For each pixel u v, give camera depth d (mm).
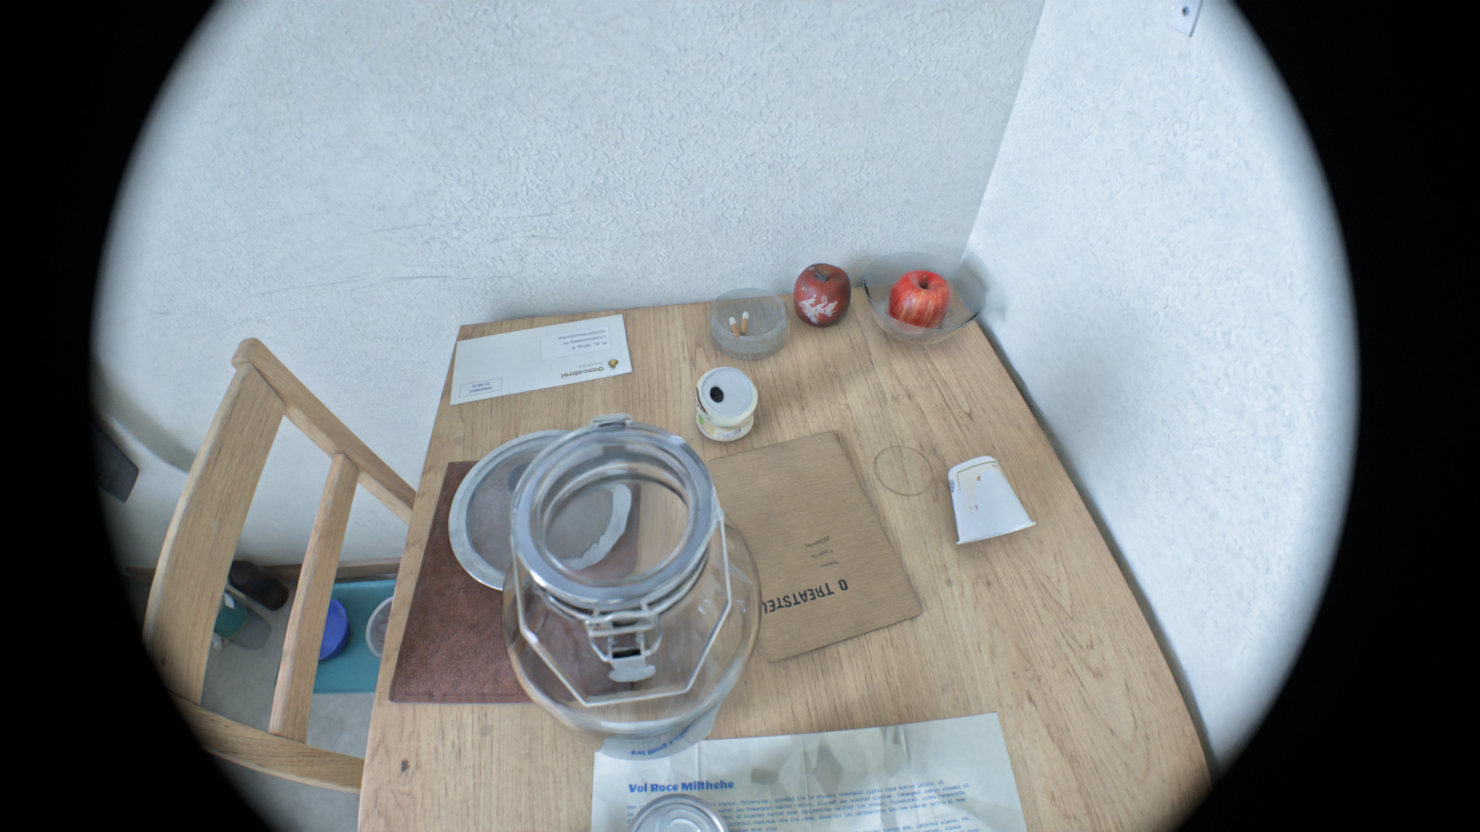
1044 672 442
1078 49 499
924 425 620
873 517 541
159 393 763
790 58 556
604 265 720
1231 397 387
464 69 519
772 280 775
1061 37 519
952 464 585
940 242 763
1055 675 440
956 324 731
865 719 425
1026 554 515
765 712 431
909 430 616
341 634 1158
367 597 1224
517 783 394
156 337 685
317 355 762
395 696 430
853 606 483
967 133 642
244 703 1043
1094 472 558
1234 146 353
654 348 706
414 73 513
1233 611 387
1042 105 569
